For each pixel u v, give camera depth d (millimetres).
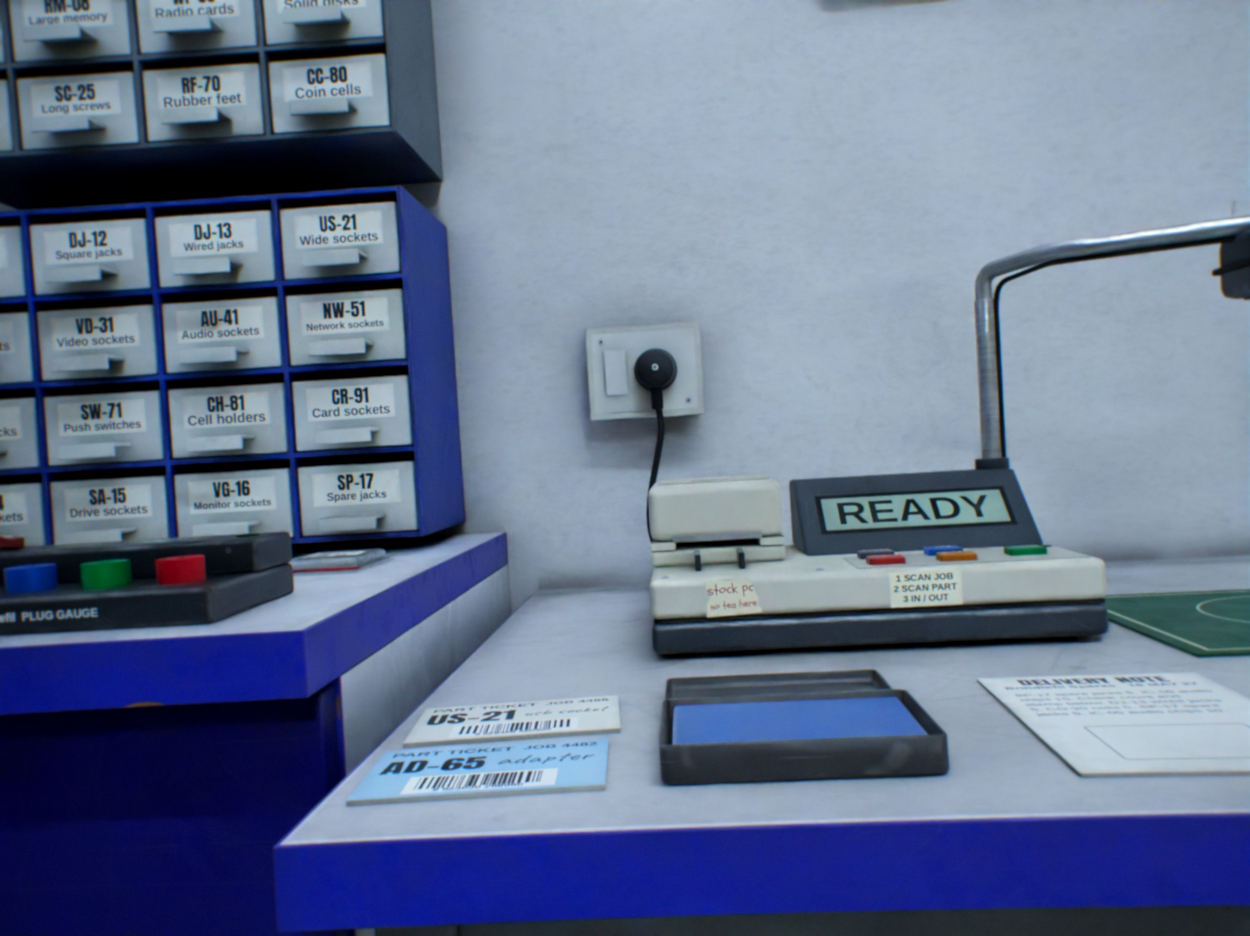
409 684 598
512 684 575
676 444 932
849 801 361
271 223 796
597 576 939
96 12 798
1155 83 900
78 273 778
